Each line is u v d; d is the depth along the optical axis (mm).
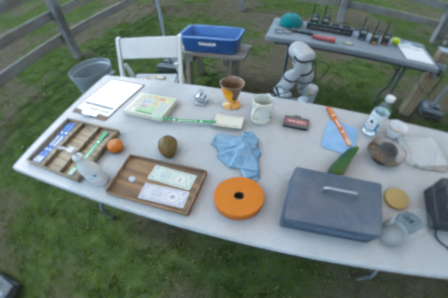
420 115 2054
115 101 1139
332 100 2214
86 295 1163
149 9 4170
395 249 647
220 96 1142
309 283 1204
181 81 1676
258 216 749
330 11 3964
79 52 2921
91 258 1313
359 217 638
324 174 738
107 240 1393
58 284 1193
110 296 1168
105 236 1410
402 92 2315
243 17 3677
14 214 1491
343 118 1030
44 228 1431
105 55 2957
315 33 1633
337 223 631
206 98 1118
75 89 2466
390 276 1182
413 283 1135
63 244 1364
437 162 836
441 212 632
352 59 2750
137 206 779
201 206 777
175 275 1258
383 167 852
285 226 710
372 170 846
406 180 809
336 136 956
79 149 923
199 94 1066
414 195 766
